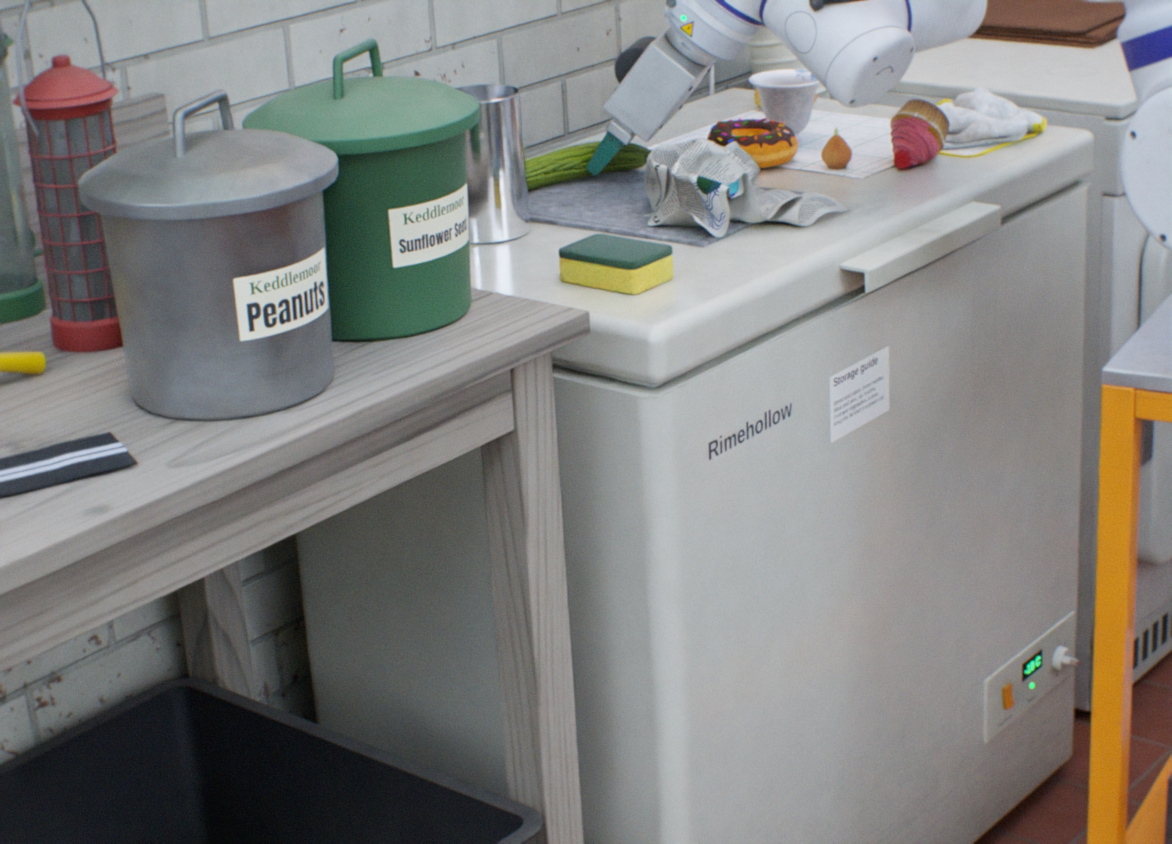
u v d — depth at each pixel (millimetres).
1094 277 2770
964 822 2627
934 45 2358
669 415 2009
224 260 1672
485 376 1839
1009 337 2488
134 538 1618
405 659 2331
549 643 2021
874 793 2439
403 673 2341
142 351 1721
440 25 2556
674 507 2041
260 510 1713
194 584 2318
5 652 1544
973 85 2803
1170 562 3055
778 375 2134
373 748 2182
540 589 1996
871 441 2293
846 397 2238
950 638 2511
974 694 2584
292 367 1729
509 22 2647
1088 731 2961
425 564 2263
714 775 2177
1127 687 2147
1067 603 2736
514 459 1948
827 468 2235
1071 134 2540
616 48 2813
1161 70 1910
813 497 2225
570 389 2054
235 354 1701
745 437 2110
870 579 2344
